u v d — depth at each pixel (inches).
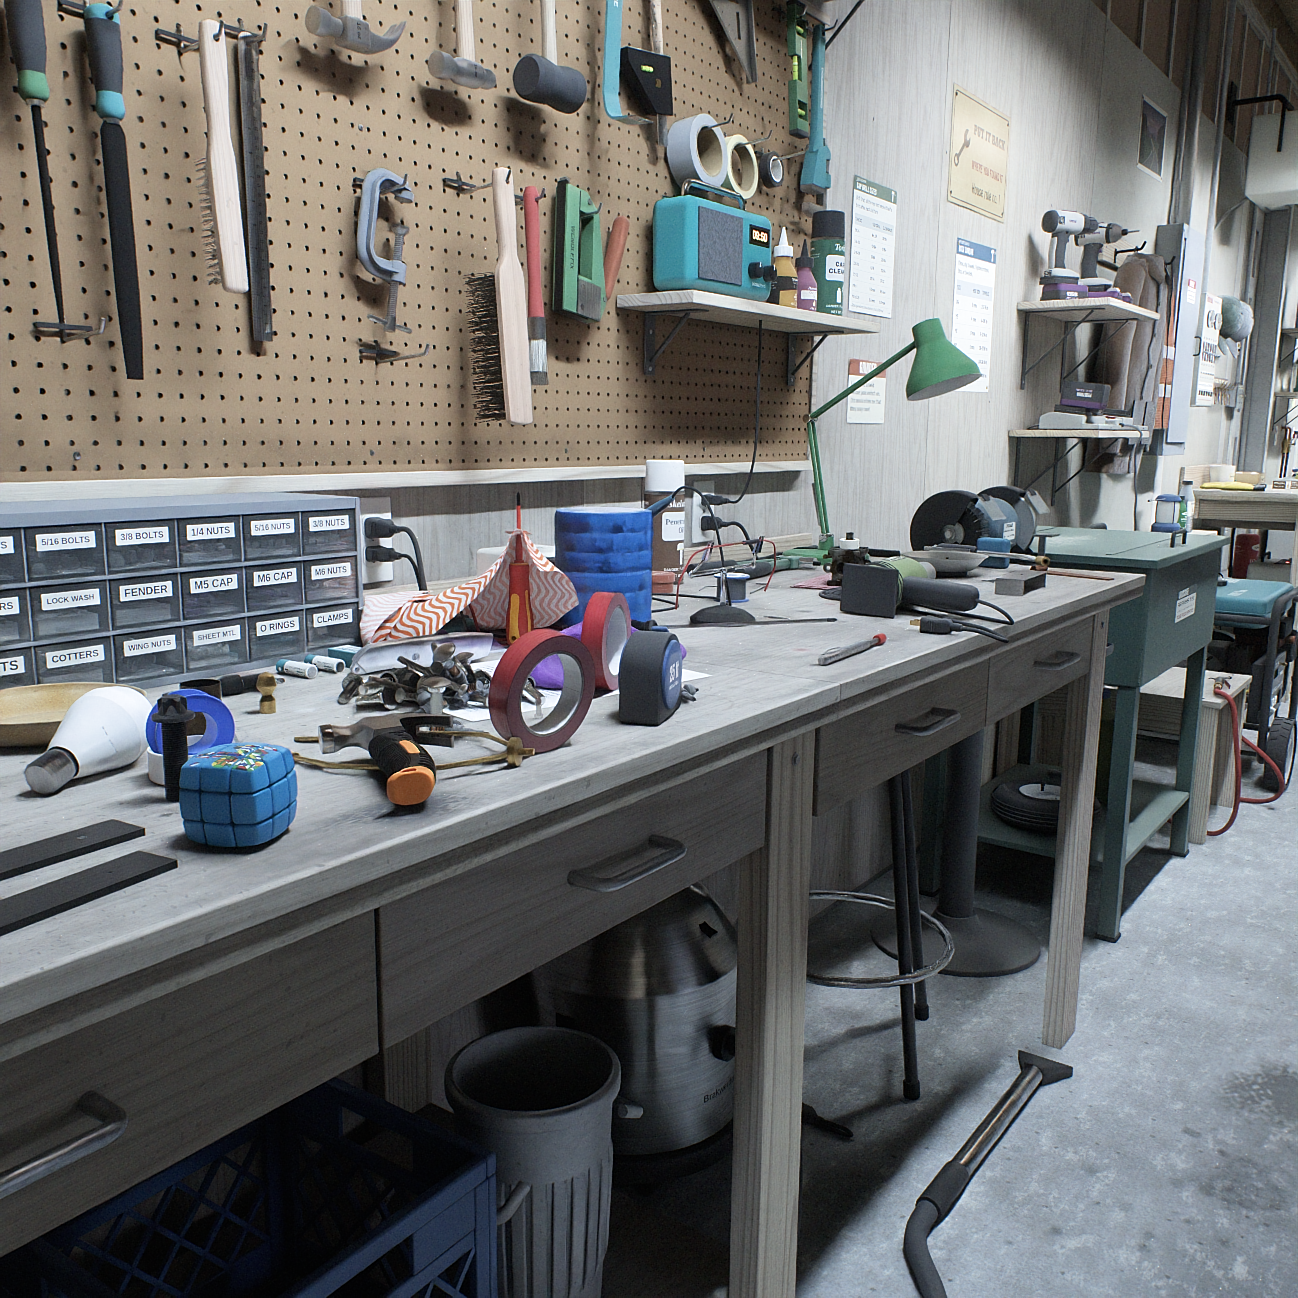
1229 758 145.63
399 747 32.08
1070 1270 65.28
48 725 35.41
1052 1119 79.50
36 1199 24.10
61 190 46.31
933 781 115.21
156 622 45.04
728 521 90.17
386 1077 64.97
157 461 50.81
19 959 21.97
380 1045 31.59
